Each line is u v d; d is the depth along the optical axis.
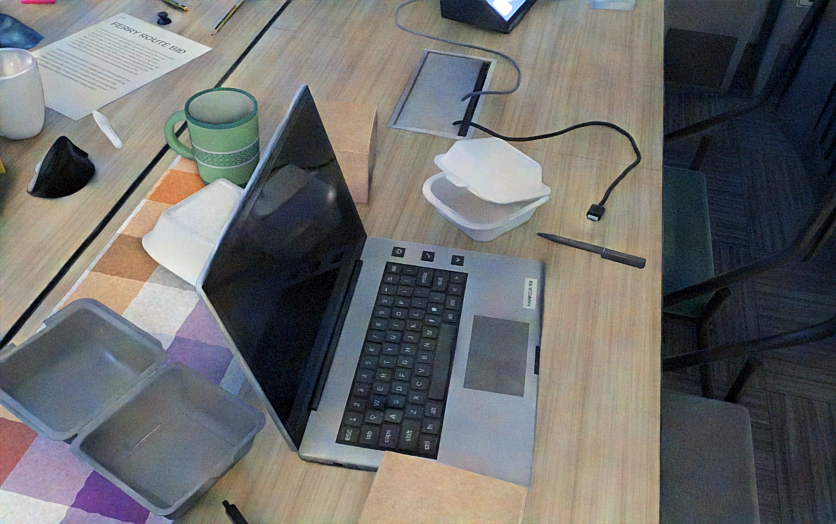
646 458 0.781
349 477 0.749
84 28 1.373
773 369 1.852
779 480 1.630
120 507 0.712
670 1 2.590
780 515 1.571
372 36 1.402
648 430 0.805
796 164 2.480
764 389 1.806
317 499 0.731
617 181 1.109
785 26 2.559
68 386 0.805
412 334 0.868
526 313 0.901
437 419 0.788
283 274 0.757
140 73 1.269
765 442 1.698
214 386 0.762
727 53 2.664
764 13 2.779
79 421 0.775
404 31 1.422
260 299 0.709
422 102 1.248
